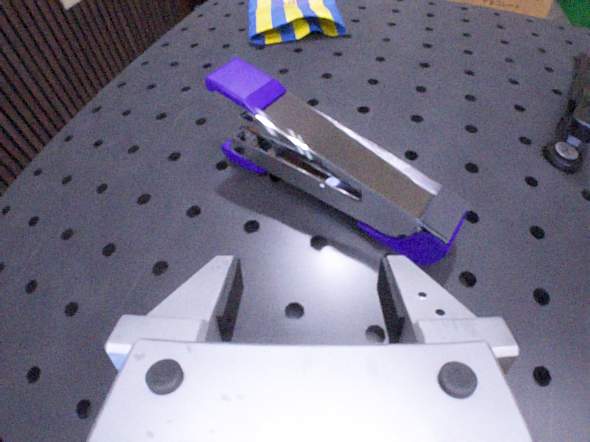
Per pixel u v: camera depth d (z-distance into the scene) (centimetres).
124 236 24.3
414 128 28.3
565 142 25.0
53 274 22.9
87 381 18.2
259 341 19.0
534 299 19.8
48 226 25.7
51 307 21.3
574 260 19.7
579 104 23.5
